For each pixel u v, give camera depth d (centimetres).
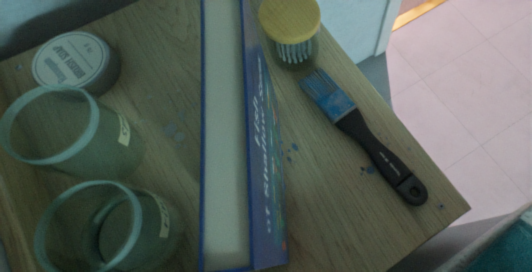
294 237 46.3
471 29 150.6
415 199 46.6
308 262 45.3
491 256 39.3
